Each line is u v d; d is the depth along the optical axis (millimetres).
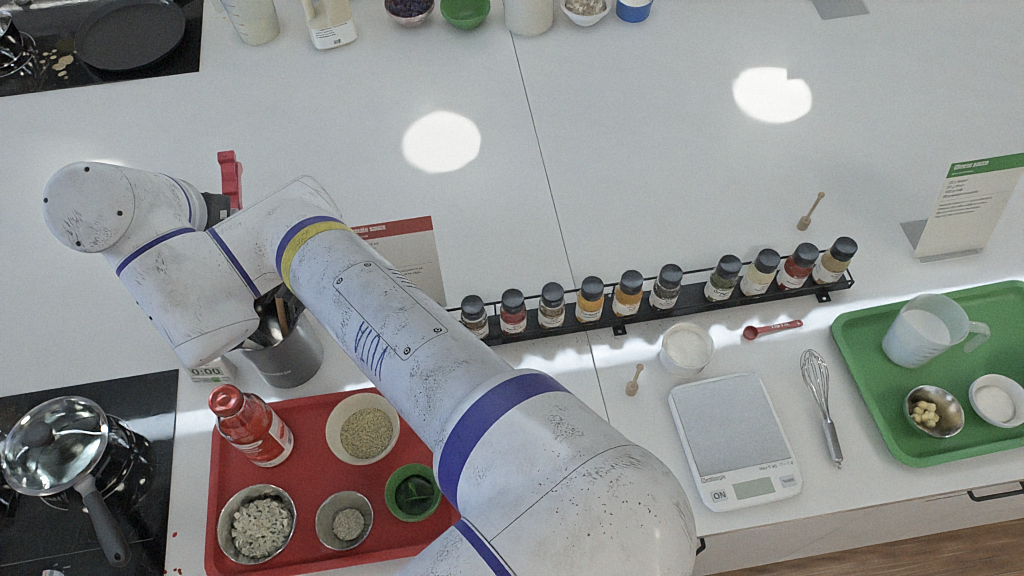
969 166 1211
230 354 1278
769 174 1456
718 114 1541
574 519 429
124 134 1551
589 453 462
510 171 1475
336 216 841
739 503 1111
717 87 1582
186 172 1493
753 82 1587
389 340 617
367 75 1625
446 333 606
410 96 1589
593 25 1692
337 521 1115
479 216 1419
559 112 1555
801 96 1562
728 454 1148
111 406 1229
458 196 1446
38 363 1278
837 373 1234
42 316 1327
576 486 442
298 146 1523
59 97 1611
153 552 1106
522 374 537
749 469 1138
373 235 1181
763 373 1237
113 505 1144
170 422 1212
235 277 811
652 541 429
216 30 1713
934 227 1296
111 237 753
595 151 1497
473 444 500
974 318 1276
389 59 1650
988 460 1153
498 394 517
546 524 430
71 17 1741
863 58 1616
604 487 439
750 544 1481
